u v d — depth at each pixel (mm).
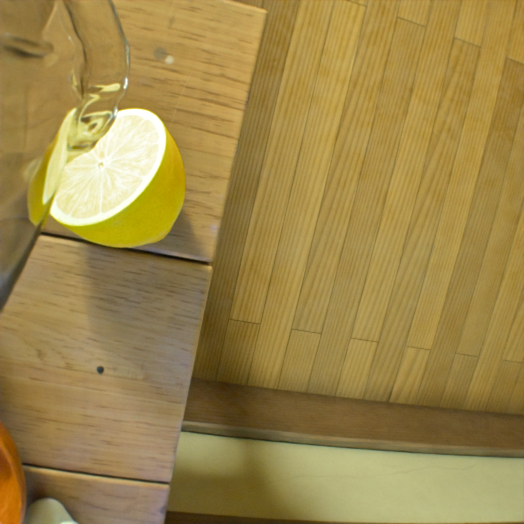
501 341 1076
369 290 990
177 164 229
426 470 836
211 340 949
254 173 901
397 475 802
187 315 290
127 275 279
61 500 299
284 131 896
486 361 1079
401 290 1003
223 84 268
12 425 283
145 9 252
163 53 259
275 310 961
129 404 295
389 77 912
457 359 1062
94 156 235
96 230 218
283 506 664
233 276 932
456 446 906
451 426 988
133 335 287
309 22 864
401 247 984
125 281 280
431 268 1006
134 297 282
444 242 1000
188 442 768
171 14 255
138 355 290
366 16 880
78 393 287
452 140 960
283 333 973
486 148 977
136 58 257
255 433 816
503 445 944
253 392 952
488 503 764
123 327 285
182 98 266
